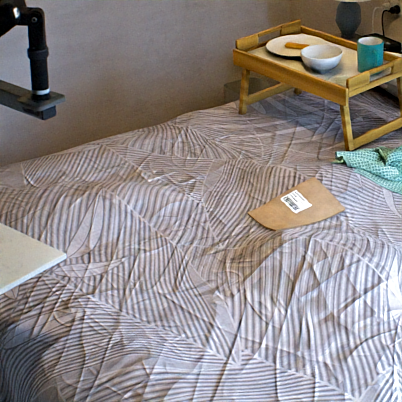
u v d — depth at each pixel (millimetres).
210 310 2185
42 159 2890
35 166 2813
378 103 3381
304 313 2177
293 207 2584
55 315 2131
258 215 2573
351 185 2675
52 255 1985
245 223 2548
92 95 4105
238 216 2581
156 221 2535
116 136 3053
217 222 2549
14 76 3825
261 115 3273
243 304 2210
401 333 2115
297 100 3406
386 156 2827
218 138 3061
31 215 2471
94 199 2537
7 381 2113
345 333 2121
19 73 3836
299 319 2161
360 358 2029
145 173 2812
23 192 2623
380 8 4103
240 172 2817
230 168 2852
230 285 2270
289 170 2730
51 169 2786
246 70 3192
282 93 3466
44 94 1493
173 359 2003
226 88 4475
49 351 2031
